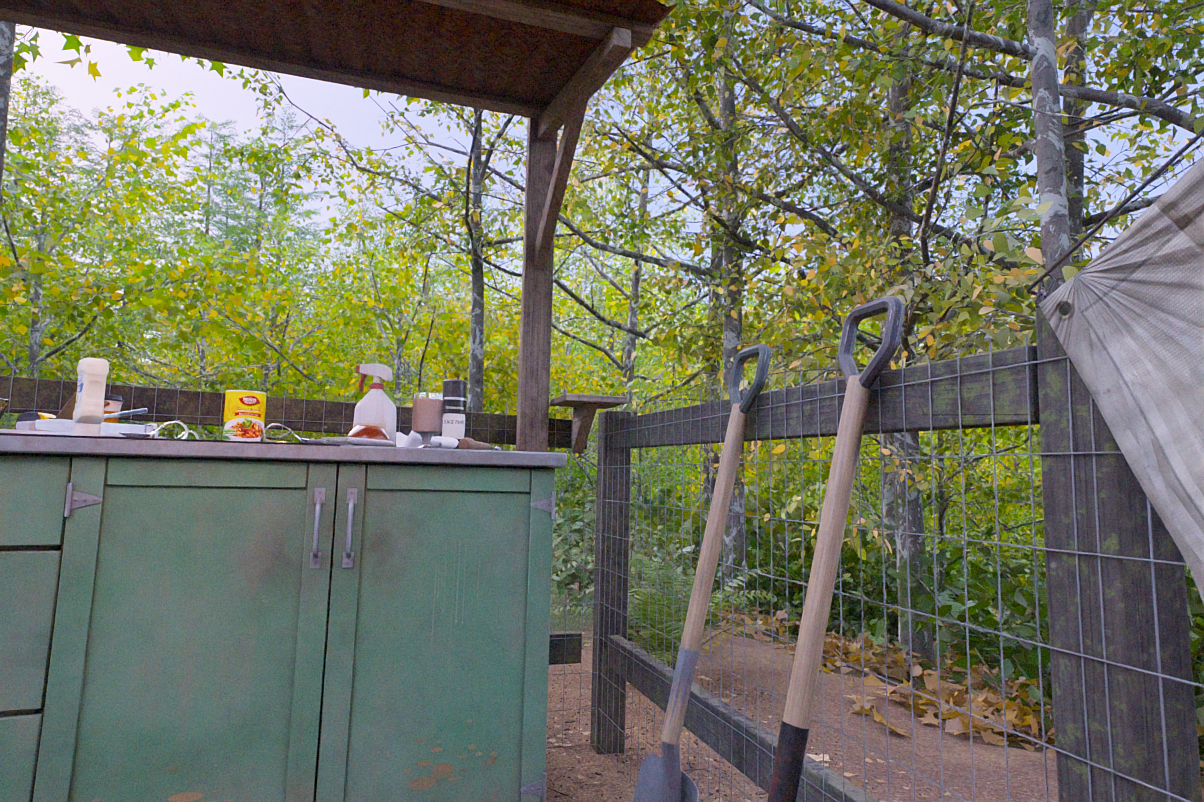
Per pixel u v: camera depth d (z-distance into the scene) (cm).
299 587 148.2
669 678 176.8
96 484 139.3
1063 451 80.8
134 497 141.4
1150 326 71.9
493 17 168.9
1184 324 69.1
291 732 145.0
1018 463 1383.2
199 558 143.6
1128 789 72.9
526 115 226.8
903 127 462.0
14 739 133.1
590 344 845.1
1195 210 66.5
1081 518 78.5
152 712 139.3
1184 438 68.6
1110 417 75.3
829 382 122.0
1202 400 67.5
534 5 156.8
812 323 702.1
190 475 143.9
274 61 202.3
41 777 133.2
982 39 283.5
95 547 138.4
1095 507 77.0
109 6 184.1
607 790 198.4
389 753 150.4
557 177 202.4
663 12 158.5
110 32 192.2
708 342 547.0
